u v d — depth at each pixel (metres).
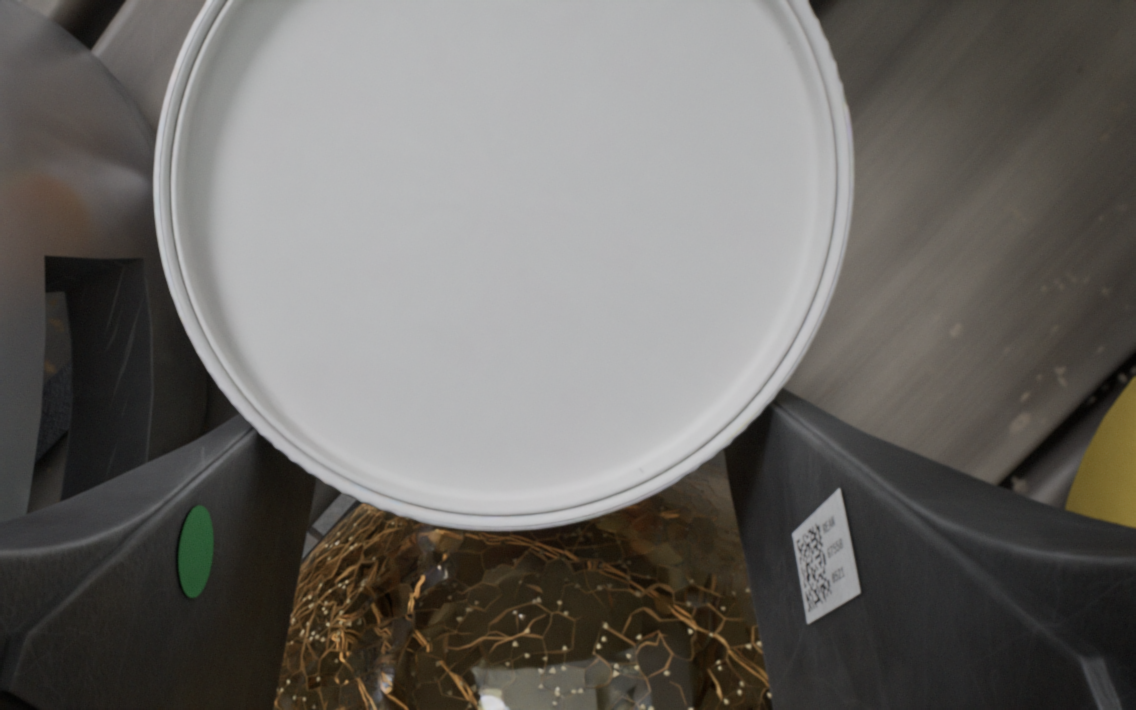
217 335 0.118
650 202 0.109
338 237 0.115
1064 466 0.232
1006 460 0.232
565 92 0.107
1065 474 0.232
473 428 0.120
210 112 0.113
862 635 0.085
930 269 0.222
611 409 0.117
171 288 0.115
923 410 0.232
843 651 0.090
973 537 0.064
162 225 0.113
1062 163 0.210
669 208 0.109
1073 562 0.052
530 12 0.105
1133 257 0.213
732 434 0.111
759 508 0.119
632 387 0.116
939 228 0.219
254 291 0.119
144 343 0.200
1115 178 0.209
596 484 0.119
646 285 0.112
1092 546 0.057
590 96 0.107
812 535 0.098
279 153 0.113
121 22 0.235
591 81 0.106
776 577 0.113
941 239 0.220
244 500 0.115
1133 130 0.205
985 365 0.226
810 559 0.099
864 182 0.219
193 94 0.110
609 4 0.104
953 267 0.221
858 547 0.085
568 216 0.111
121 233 0.190
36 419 0.170
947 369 0.228
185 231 0.115
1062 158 0.210
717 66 0.104
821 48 0.097
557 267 0.113
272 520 0.127
